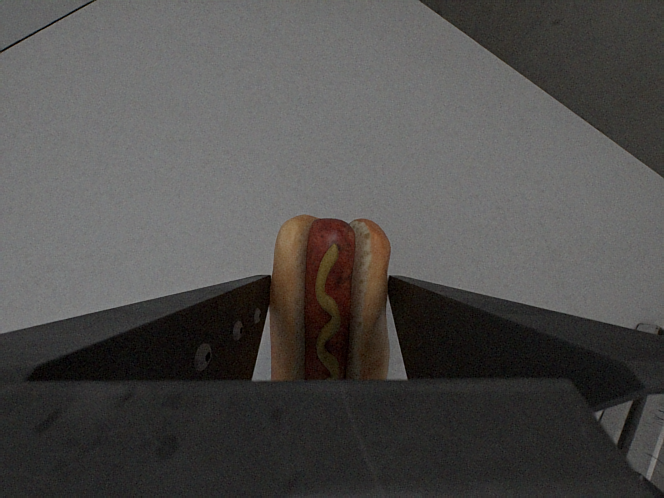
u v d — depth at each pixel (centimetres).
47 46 25.0
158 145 23.8
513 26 68.5
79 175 22.3
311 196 24.4
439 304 6.6
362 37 30.0
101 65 25.2
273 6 29.6
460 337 5.5
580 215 27.4
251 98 26.2
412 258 24.0
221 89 26.1
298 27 29.3
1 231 20.5
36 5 24.2
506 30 70.1
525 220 26.5
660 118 63.7
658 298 26.0
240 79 26.6
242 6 29.1
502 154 28.2
